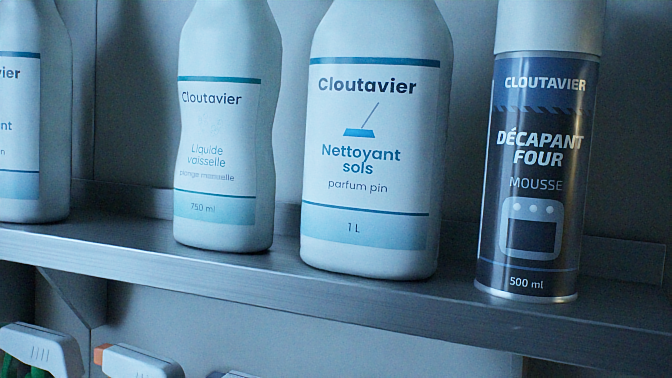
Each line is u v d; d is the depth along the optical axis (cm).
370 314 39.9
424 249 40.9
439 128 40.5
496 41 39.5
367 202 40.8
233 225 46.2
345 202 41.5
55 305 67.4
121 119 62.3
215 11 45.9
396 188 40.2
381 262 40.9
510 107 37.9
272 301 42.5
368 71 40.2
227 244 46.4
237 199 45.9
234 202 46.0
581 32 36.3
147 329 63.0
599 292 41.7
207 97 46.2
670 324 35.2
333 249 42.1
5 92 52.0
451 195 50.5
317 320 55.8
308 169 43.3
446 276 43.6
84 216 59.3
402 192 40.2
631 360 34.4
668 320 36.0
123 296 63.8
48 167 53.3
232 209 46.0
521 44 37.2
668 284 45.1
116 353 54.9
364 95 40.4
